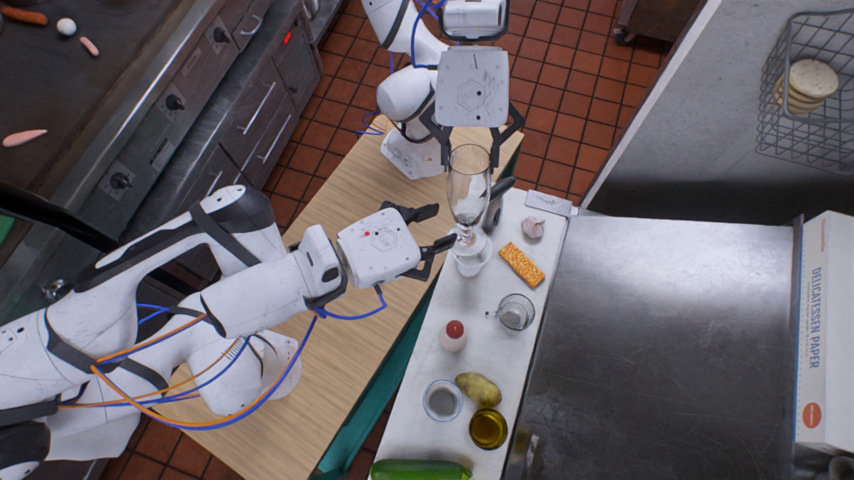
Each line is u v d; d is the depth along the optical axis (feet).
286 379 3.724
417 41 3.467
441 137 2.154
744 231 3.047
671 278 3.111
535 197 3.813
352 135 7.723
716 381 2.713
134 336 2.027
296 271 1.992
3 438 1.856
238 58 5.833
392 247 2.169
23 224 3.811
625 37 8.184
